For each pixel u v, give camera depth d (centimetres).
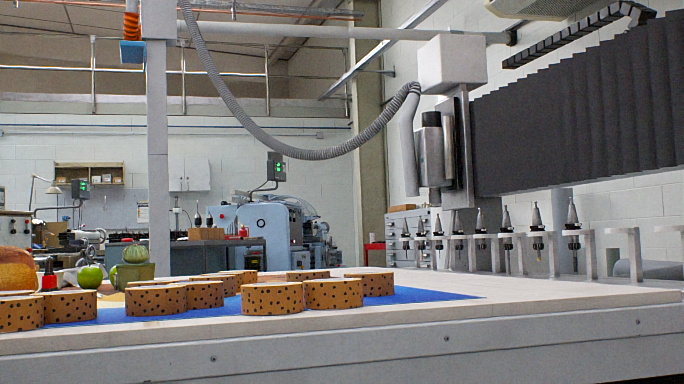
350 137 1055.2
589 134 244.4
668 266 324.7
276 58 1404.6
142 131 966.0
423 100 785.0
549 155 266.5
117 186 949.9
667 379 134.8
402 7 841.6
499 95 298.9
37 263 560.6
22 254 185.0
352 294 124.1
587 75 240.2
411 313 119.3
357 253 1032.6
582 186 506.7
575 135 251.8
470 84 330.2
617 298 131.7
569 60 254.1
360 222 887.6
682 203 413.8
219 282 136.8
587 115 245.0
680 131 201.1
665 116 208.2
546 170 266.7
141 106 968.1
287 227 614.1
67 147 935.3
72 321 117.4
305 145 1033.3
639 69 217.3
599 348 127.4
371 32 552.4
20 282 183.2
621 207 466.1
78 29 1333.3
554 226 497.6
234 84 1444.5
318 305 123.3
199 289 133.4
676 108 201.9
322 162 1038.7
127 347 103.7
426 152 326.0
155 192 413.9
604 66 232.5
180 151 978.7
